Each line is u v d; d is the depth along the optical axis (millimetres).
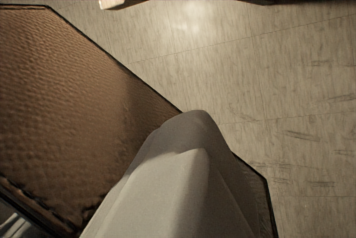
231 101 1245
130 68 1403
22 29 87
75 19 1463
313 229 1231
